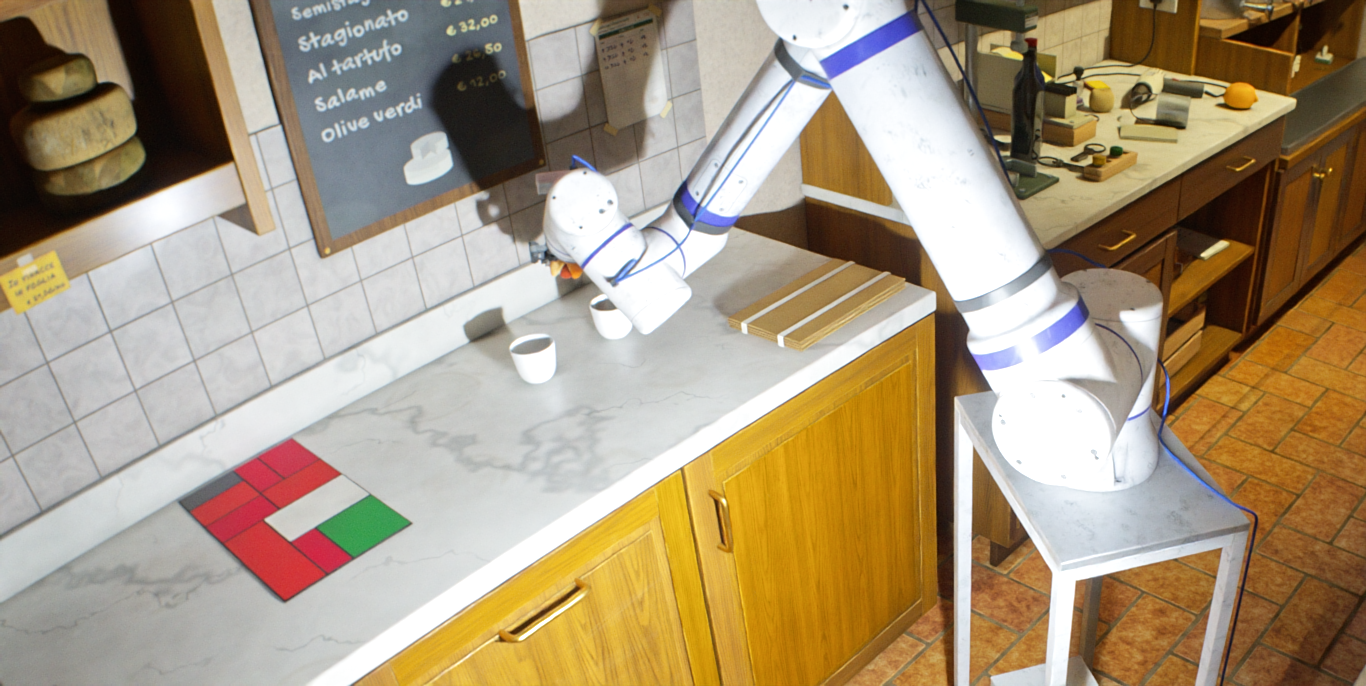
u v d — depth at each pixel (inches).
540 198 78.20
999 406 56.81
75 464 57.06
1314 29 170.20
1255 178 130.49
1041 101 101.30
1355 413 137.34
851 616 91.61
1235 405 138.12
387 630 54.43
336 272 67.20
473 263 75.76
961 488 77.87
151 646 52.95
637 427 68.77
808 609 86.05
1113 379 57.12
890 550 92.63
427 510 62.16
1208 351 139.31
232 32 55.38
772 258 87.64
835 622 89.95
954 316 98.59
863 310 80.38
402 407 70.82
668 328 78.69
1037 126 102.34
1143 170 103.78
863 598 92.06
